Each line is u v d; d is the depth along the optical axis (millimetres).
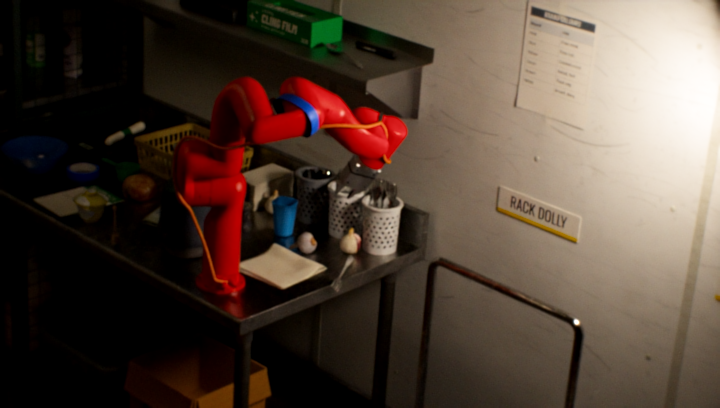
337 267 3863
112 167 4405
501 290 3730
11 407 4785
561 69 3583
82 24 4933
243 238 3993
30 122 4494
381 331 4099
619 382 3696
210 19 4109
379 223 3911
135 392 4264
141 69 4766
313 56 3851
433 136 3936
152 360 4356
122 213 4094
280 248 3900
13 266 4658
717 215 3375
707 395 3517
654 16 3363
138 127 4571
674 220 3461
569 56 3556
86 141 4503
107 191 4229
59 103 4558
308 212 4098
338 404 4450
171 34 4613
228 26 4057
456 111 3857
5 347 4885
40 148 4410
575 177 3635
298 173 4089
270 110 3374
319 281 3778
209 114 4578
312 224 4110
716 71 3285
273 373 4671
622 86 3472
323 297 3759
